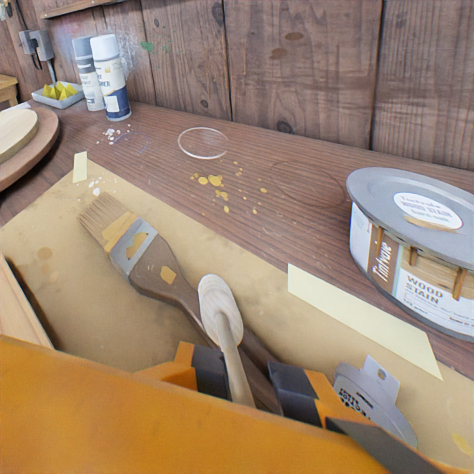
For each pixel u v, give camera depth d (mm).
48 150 403
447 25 230
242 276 191
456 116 244
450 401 121
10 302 191
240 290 182
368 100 289
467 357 133
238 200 260
